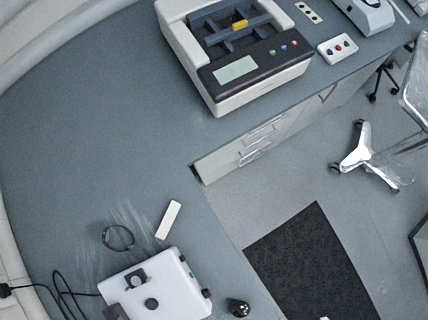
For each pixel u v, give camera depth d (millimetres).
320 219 1479
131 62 729
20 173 637
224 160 1076
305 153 1590
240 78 568
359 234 1455
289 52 589
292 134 1502
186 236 606
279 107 692
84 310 541
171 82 709
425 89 695
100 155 655
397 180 1441
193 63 569
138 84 708
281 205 1508
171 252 518
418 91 691
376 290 1347
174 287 496
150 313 477
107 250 591
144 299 486
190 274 531
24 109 693
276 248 1437
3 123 681
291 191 1530
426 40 763
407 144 1070
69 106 693
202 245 601
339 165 1472
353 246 1436
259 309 558
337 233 1461
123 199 626
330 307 1328
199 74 573
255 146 1179
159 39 750
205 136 669
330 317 1308
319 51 737
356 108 1677
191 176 643
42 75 726
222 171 1299
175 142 665
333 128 1635
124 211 618
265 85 631
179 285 497
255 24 597
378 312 1299
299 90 706
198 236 606
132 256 589
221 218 1488
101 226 607
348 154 1590
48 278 558
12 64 661
